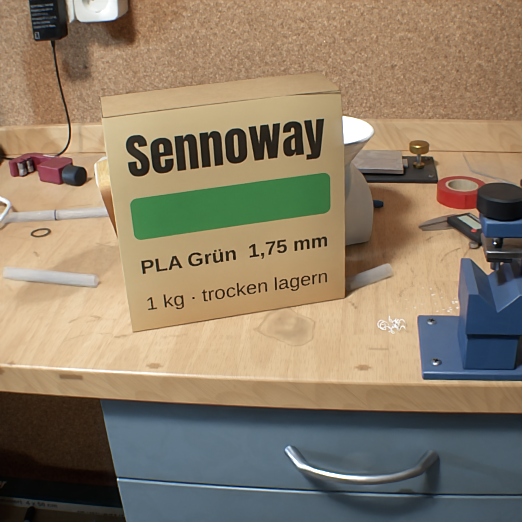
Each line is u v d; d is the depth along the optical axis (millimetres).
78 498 1417
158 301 691
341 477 643
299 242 697
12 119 1181
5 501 1443
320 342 670
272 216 679
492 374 601
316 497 707
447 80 1063
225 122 631
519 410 609
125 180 634
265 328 696
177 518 747
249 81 683
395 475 640
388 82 1077
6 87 1157
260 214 676
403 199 940
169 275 682
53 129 1154
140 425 694
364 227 824
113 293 768
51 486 1448
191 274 687
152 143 625
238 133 638
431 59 1052
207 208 662
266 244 690
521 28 1012
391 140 1091
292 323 701
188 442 696
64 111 1164
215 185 654
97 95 1145
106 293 769
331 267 716
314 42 1065
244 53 1086
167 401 653
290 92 642
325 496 705
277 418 668
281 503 717
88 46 1110
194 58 1099
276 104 634
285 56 1080
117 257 839
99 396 661
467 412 617
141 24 1085
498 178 989
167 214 656
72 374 654
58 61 1127
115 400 684
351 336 676
